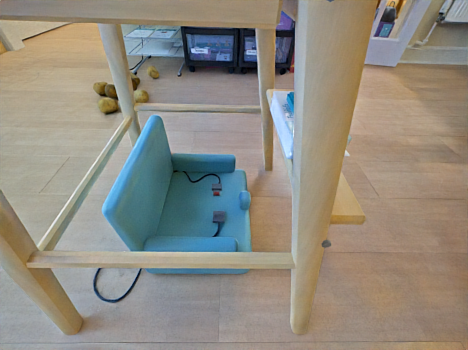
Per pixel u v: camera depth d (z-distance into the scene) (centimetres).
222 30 123.3
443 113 111.9
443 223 62.6
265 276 50.5
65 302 35.7
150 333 42.1
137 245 38.4
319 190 18.2
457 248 57.0
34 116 98.4
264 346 41.2
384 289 49.2
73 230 57.6
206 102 113.2
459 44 164.9
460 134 97.7
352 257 54.4
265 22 11.8
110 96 108.7
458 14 144.8
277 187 71.0
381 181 74.4
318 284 49.5
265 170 76.7
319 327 43.6
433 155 85.8
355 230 60.1
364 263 53.4
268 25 12.0
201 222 49.5
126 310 44.8
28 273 26.8
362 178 75.2
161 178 49.7
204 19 11.7
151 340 41.3
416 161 82.8
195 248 39.6
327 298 47.5
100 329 42.3
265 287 48.7
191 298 46.7
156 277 49.6
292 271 29.2
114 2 11.1
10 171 72.8
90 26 234.2
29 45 177.3
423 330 43.7
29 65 144.5
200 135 91.2
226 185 58.0
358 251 55.6
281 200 67.1
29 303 45.2
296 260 25.7
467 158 85.1
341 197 26.7
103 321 43.3
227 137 90.7
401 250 56.2
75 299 46.0
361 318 44.9
